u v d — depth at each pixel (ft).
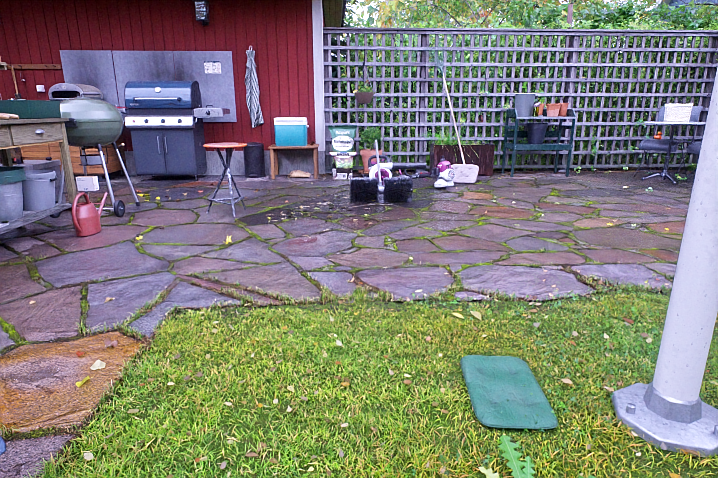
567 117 20.071
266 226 12.148
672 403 4.376
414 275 8.632
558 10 23.146
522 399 4.828
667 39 21.220
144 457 4.156
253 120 20.548
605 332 6.462
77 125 12.350
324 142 21.314
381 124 21.334
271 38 20.011
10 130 9.535
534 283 8.228
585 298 7.509
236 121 20.816
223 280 8.388
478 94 21.253
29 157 18.821
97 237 11.157
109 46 19.754
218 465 4.008
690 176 20.827
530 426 4.439
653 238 11.036
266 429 4.513
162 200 15.557
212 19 19.682
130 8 19.398
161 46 19.865
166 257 9.660
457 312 7.084
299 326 6.631
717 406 4.861
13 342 6.173
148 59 19.915
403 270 8.891
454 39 20.687
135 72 20.029
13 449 4.252
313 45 20.148
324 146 21.363
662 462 4.096
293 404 4.896
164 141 18.964
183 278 8.489
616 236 11.214
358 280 8.345
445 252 10.000
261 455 4.177
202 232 11.610
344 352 5.879
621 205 14.727
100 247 10.338
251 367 5.590
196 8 19.534
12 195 9.954
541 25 24.000
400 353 5.830
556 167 21.862
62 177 12.953
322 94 20.729
